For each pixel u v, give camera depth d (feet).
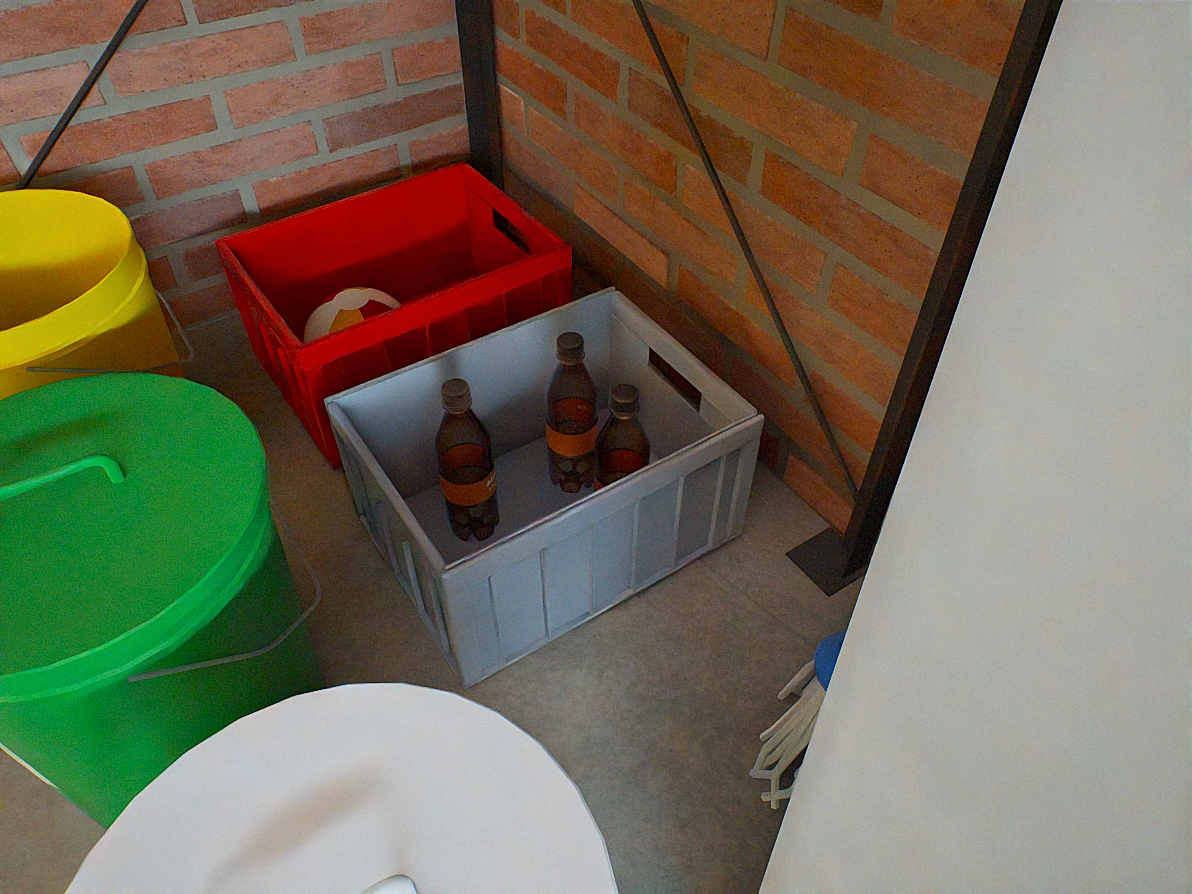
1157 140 0.294
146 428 2.431
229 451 2.364
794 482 3.803
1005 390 0.391
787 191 3.120
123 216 3.230
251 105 4.136
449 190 4.508
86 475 2.306
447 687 3.188
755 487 3.880
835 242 3.021
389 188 4.295
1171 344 0.319
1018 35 2.152
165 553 2.126
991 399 0.400
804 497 3.784
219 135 4.146
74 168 3.887
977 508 0.435
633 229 4.099
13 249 3.485
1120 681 0.404
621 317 3.701
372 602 3.447
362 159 4.614
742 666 3.252
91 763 2.301
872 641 0.568
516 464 3.903
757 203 3.294
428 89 4.595
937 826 0.589
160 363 3.344
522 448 3.973
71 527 2.182
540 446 3.982
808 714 2.617
